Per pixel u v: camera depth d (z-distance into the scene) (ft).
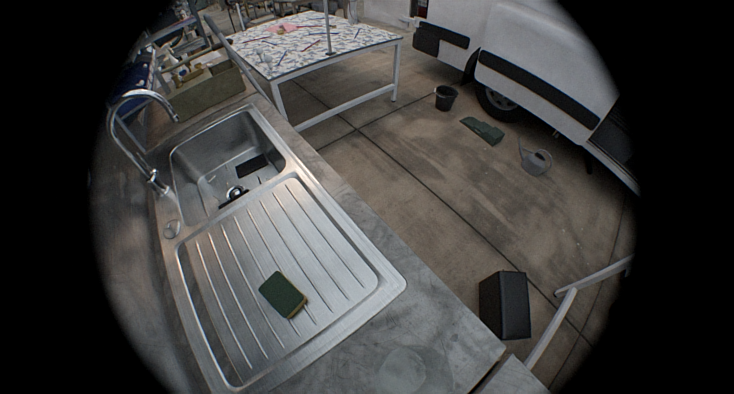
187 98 2.753
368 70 9.521
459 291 4.320
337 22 7.081
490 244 4.902
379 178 5.991
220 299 1.576
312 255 1.800
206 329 1.423
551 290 4.145
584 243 4.708
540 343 3.018
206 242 1.855
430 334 1.436
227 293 1.607
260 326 1.479
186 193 2.450
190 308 1.496
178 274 1.651
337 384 1.261
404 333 1.449
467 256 4.738
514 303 3.240
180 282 1.612
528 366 2.812
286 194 2.142
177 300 1.518
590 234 4.839
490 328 3.381
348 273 1.715
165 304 1.471
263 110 2.944
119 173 1.695
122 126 2.158
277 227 1.939
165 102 1.628
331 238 1.883
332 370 1.314
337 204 2.040
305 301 1.568
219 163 3.233
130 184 1.847
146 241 1.701
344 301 1.596
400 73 9.345
